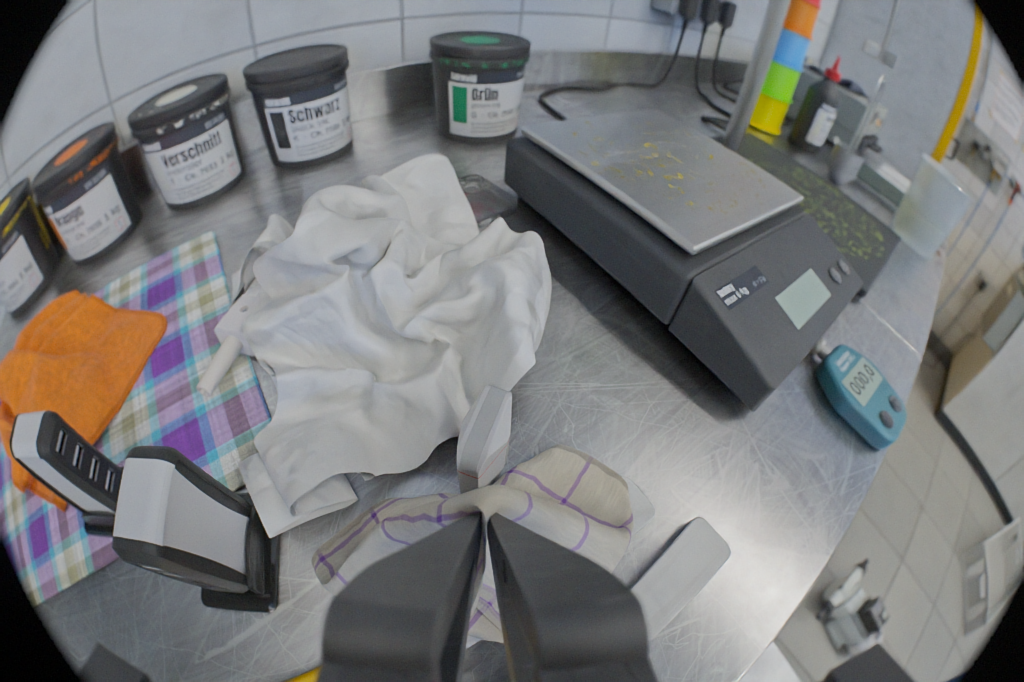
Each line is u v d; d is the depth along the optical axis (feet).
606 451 0.752
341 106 1.303
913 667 2.128
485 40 1.369
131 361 0.732
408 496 0.662
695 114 2.188
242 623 0.475
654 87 2.482
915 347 1.044
